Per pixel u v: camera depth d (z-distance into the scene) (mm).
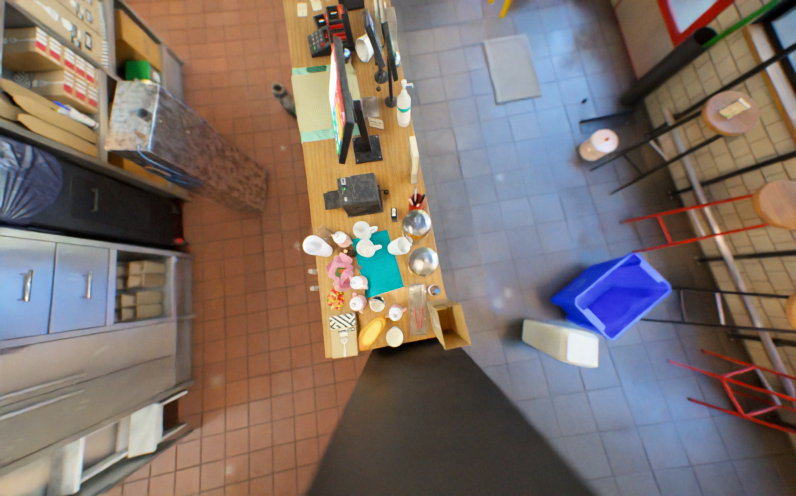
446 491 275
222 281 1827
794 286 1520
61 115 1283
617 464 1636
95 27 1545
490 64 2163
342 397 1689
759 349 1705
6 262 1033
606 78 2149
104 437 1443
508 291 1824
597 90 2130
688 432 1674
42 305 1101
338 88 704
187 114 1292
